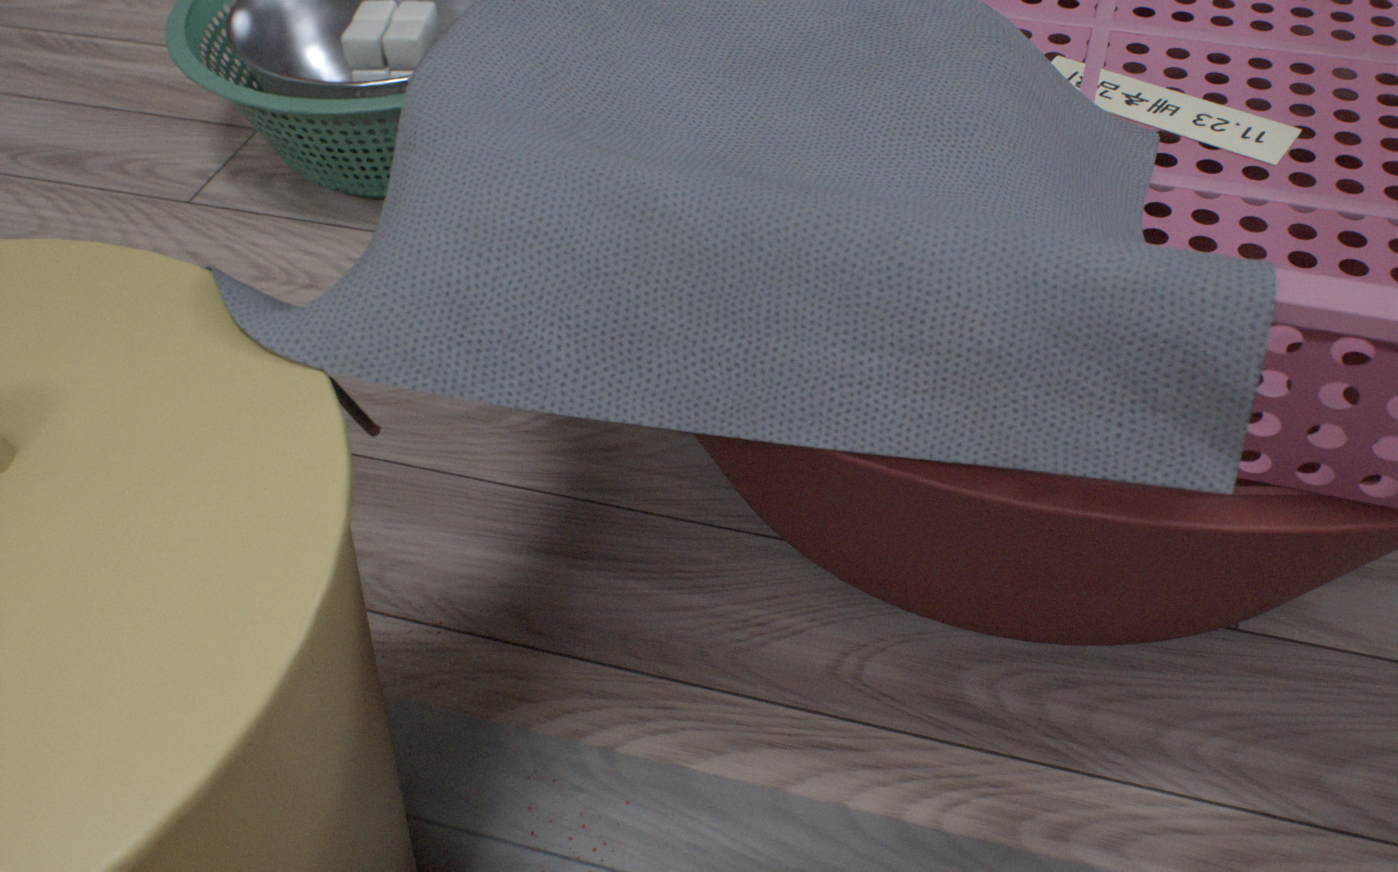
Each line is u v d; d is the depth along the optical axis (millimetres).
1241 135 466
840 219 303
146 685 249
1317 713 528
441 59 361
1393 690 534
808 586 583
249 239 785
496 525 615
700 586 585
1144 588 450
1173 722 527
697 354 314
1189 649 552
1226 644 553
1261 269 284
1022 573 452
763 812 504
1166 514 347
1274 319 283
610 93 380
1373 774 508
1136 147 458
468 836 502
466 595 586
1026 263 291
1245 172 730
